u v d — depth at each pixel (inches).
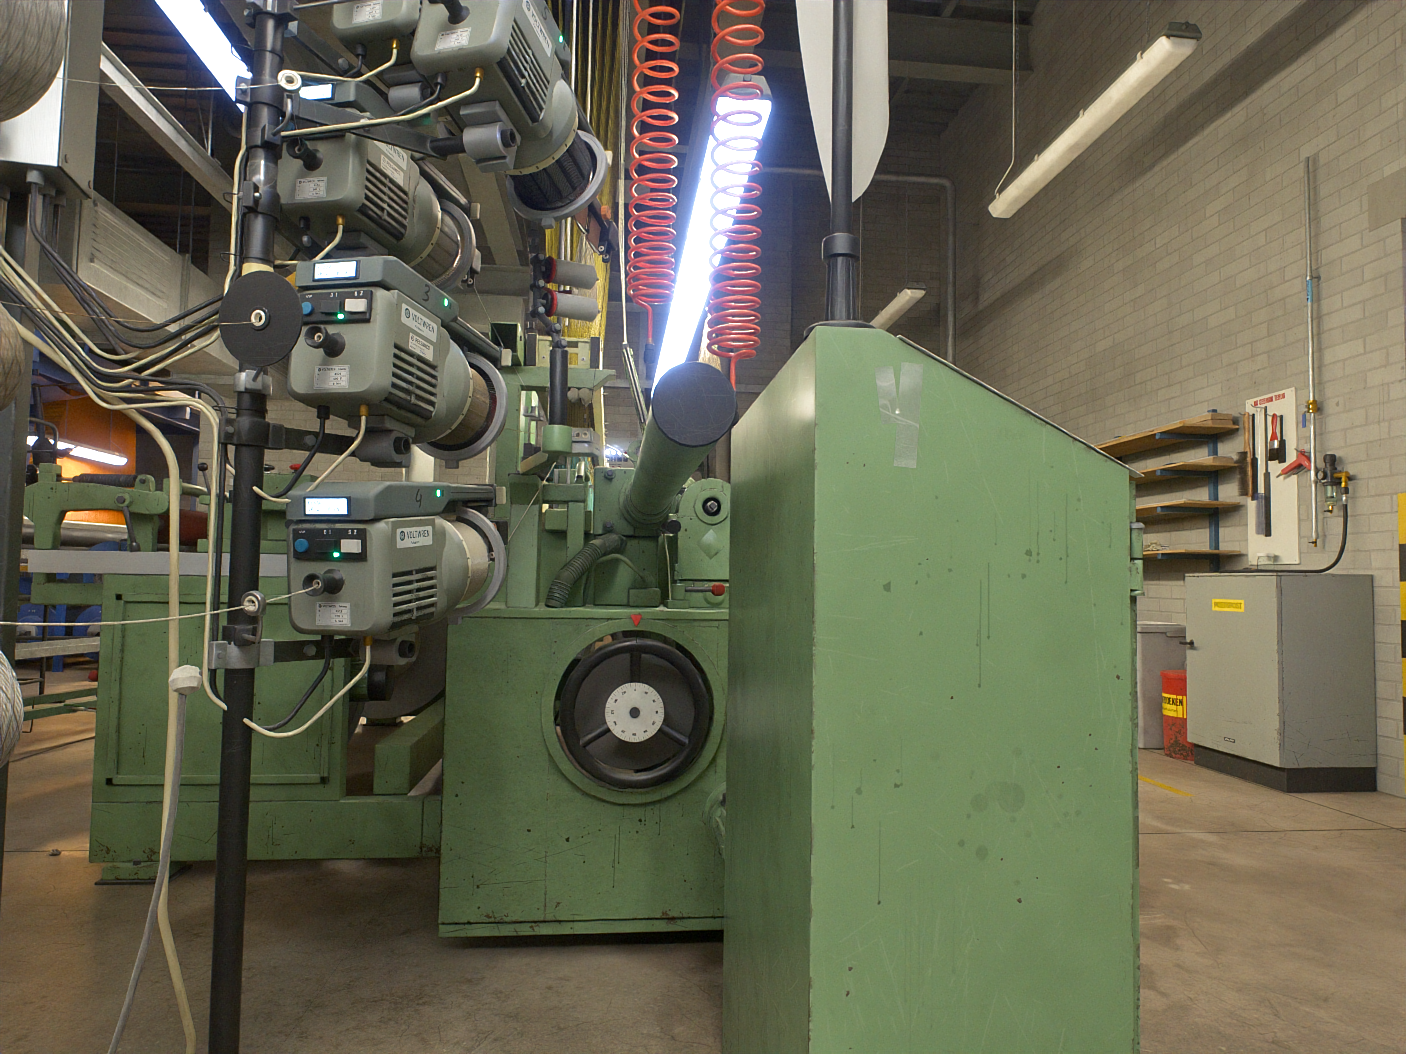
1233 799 135.56
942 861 35.93
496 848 74.12
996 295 289.68
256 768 94.16
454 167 201.63
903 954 35.55
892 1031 35.33
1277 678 141.22
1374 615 143.58
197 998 66.75
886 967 35.45
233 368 263.52
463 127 52.48
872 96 39.96
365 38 52.72
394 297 46.13
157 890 43.78
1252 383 172.38
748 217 79.81
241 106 160.76
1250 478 169.72
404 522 46.97
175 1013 64.41
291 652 47.43
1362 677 142.74
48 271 180.25
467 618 74.86
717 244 122.77
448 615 57.99
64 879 91.93
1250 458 169.94
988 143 298.49
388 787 97.82
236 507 45.15
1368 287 146.09
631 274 89.42
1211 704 156.58
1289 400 162.15
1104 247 225.97
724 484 83.97
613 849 75.18
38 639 255.74
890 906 35.60
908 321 338.41
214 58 145.80
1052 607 37.04
